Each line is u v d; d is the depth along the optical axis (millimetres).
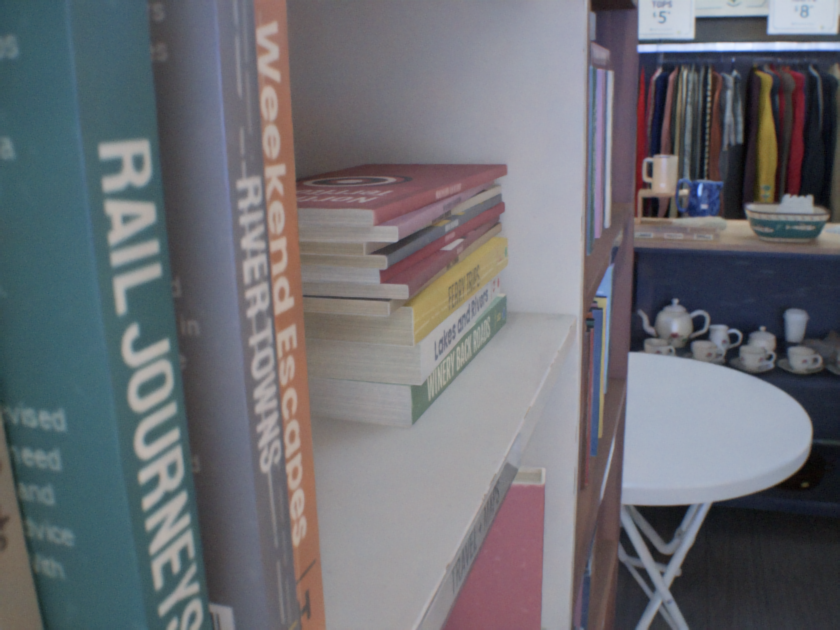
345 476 362
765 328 2887
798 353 2555
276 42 194
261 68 188
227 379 175
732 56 4255
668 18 3870
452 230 479
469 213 508
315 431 412
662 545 2007
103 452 137
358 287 385
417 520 322
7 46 123
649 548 2710
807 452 1797
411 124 617
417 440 398
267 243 180
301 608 225
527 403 441
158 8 159
